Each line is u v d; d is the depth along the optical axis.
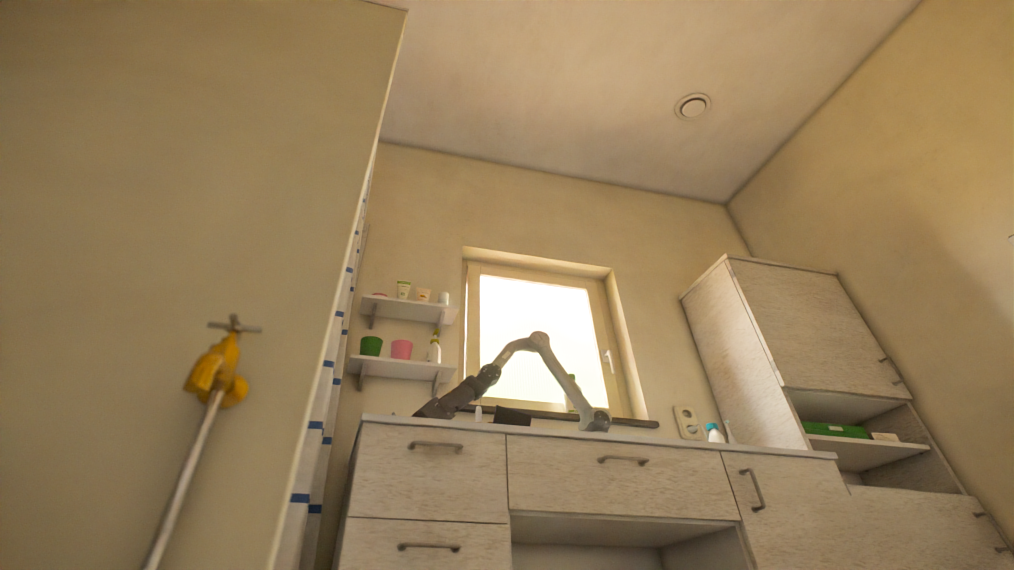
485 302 2.319
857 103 2.403
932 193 1.995
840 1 2.193
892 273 2.086
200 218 0.830
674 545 1.570
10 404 0.584
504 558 1.150
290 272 0.801
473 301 2.283
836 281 2.294
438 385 1.810
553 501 1.263
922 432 1.836
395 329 1.984
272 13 1.348
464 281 2.370
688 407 2.042
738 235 2.991
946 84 2.023
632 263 2.591
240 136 0.989
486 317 2.266
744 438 1.922
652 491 1.343
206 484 0.577
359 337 1.922
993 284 1.742
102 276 0.719
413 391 1.826
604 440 1.405
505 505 1.229
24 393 0.595
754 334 1.974
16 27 1.049
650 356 2.203
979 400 1.717
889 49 2.296
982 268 1.783
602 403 2.109
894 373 1.972
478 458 1.290
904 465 1.873
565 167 2.935
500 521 1.201
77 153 0.861
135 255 0.755
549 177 2.927
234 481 0.586
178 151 0.921
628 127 2.714
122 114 0.951
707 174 2.982
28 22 1.070
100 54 1.056
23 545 0.503
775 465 1.489
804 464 1.516
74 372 0.624
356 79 1.228
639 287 2.482
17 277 0.688
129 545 0.523
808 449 1.655
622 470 1.363
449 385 1.876
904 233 2.070
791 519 1.385
